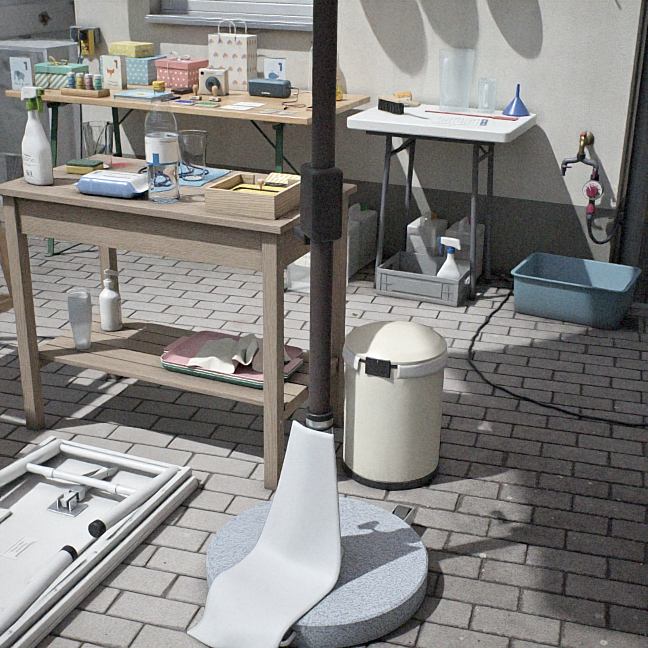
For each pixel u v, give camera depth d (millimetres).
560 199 4279
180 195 2682
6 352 3579
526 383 3392
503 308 4084
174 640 2127
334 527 2187
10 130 5530
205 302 4099
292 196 2541
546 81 4141
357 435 2710
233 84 4543
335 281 2895
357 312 4016
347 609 2120
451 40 4248
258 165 4834
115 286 3268
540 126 4212
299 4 4606
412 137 3979
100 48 4986
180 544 2464
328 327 2092
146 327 3178
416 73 4358
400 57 4364
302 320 3925
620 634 2167
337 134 4608
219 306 4057
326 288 2056
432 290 4103
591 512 2629
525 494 2710
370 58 4422
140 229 2617
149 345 3039
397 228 4639
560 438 3020
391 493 2705
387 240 4681
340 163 4650
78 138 5615
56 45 5370
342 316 2943
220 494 2688
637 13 3912
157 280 4355
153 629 2160
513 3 4093
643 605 2263
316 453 2165
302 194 2021
